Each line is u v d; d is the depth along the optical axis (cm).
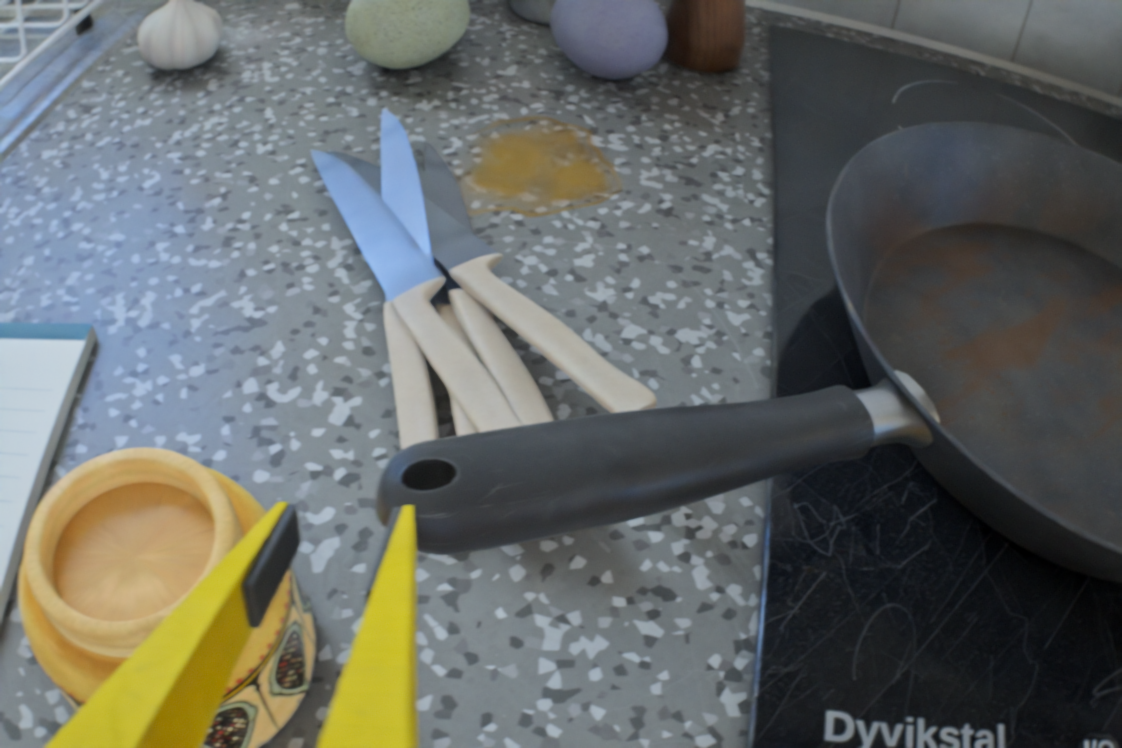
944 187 44.8
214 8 59.3
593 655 29.4
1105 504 33.4
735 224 45.4
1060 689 28.2
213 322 38.3
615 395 31.9
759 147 50.6
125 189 44.4
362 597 30.1
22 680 26.2
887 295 41.1
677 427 26.0
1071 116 58.0
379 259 39.4
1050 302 42.0
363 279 40.7
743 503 34.0
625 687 28.6
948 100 56.5
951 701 27.9
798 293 41.3
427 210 42.0
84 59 53.4
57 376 34.4
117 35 55.7
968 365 38.4
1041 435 35.8
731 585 31.5
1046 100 59.1
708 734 27.6
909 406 30.6
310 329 38.4
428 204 42.4
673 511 33.5
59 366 34.8
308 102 50.7
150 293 39.2
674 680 28.9
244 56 54.3
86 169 45.5
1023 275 43.3
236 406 35.2
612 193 46.3
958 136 44.4
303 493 32.8
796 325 39.9
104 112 49.5
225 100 50.6
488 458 23.2
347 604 29.9
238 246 41.7
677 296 41.4
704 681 28.9
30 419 32.8
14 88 52.4
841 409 29.0
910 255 43.3
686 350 39.2
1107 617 30.3
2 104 51.0
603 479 23.9
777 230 44.5
